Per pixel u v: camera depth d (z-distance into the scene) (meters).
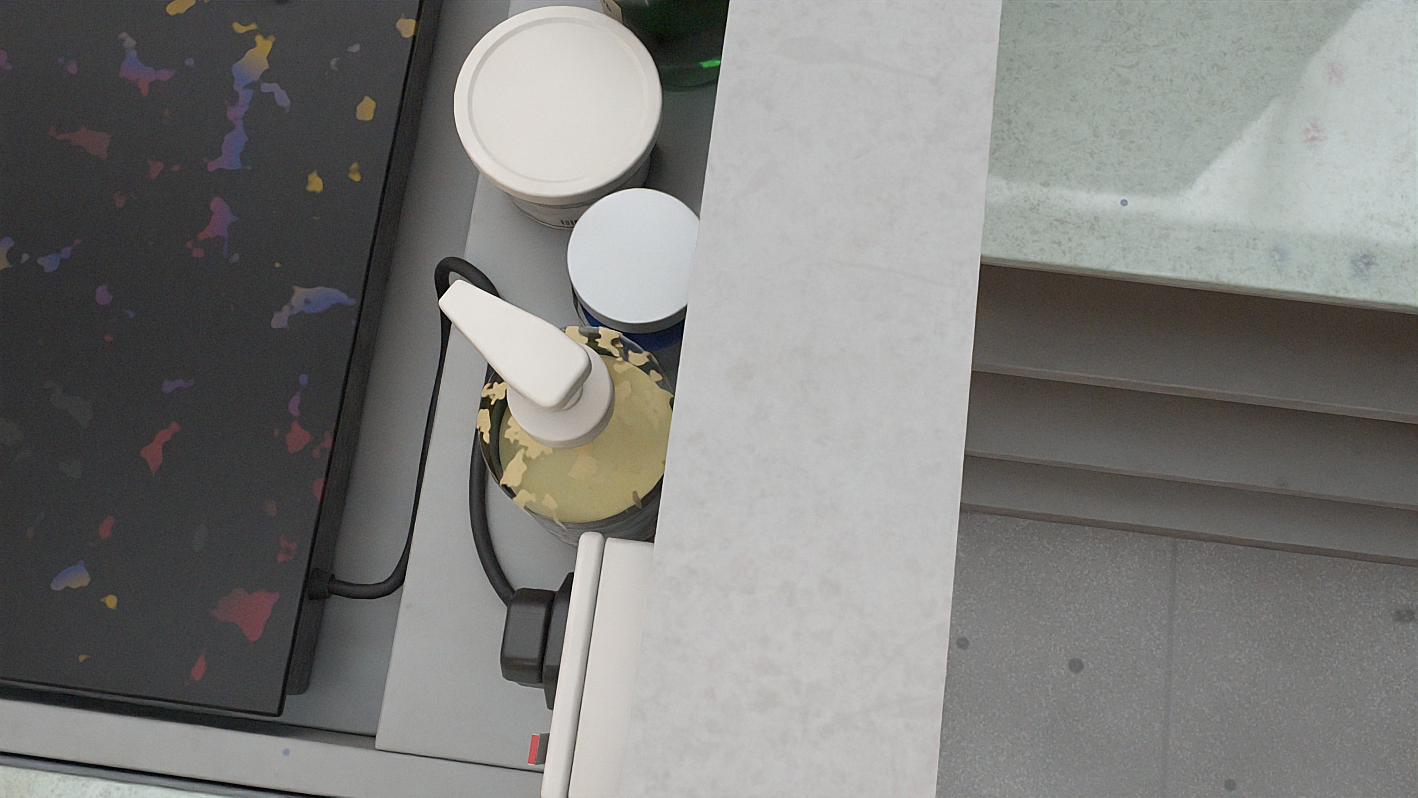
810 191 0.262
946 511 0.246
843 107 0.267
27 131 0.596
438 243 0.654
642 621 0.393
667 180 0.589
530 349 0.362
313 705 0.601
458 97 0.529
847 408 0.252
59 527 0.552
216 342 0.570
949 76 0.268
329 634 0.608
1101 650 1.411
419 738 0.532
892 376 0.253
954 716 1.397
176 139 0.594
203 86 0.600
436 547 0.551
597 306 0.486
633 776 0.236
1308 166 0.581
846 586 0.243
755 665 0.240
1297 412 1.119
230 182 0.588
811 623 0.242
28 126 0.596
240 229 0.583
